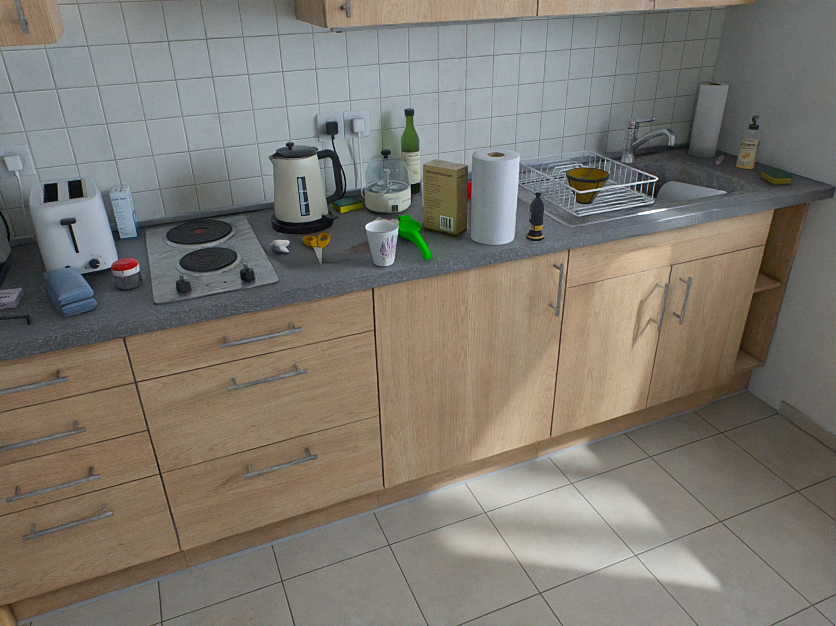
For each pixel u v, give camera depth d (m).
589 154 2.473
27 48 1.657
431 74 2.097
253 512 1.858
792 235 2.330
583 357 2.107
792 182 2.209
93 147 1.813
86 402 1.522
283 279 1.609
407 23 1.677
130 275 1.563
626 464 2.315
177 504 1.746
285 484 1.859
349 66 1.986
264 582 1.903
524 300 1.905
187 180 1.948
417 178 2.144
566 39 2.227
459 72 2.130
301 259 1.714
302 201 1.839
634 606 1.812
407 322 1.777
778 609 1.796
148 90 1.804
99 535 1.694
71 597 1.823
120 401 1.554
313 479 1.891
